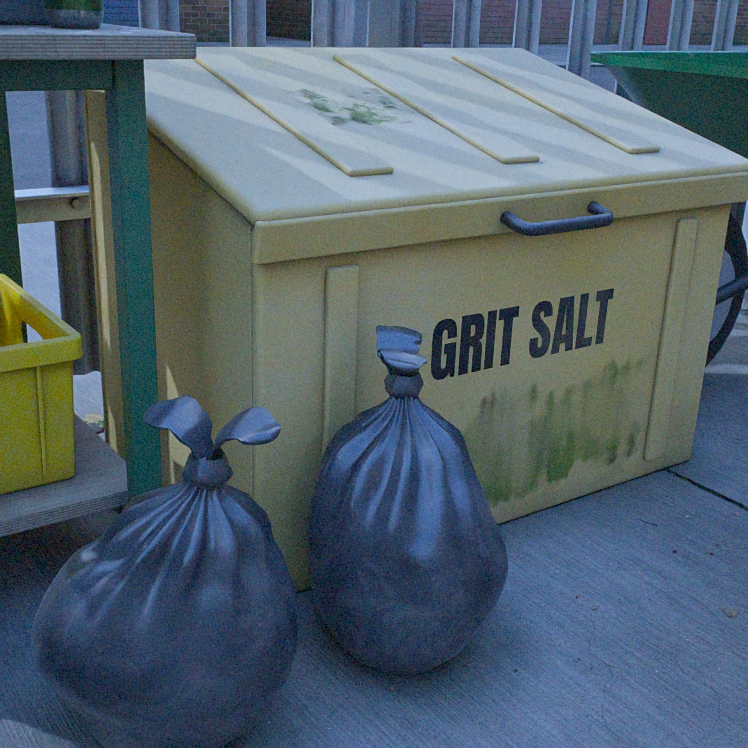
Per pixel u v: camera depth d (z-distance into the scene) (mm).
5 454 1074
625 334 1378
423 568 971
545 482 1378
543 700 1019
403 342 1061
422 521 984
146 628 828
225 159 1064
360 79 1397
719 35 2294
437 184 1110
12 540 1275
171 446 1289
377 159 1121
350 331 1095
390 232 1070
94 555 888
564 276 1273
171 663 836
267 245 988
